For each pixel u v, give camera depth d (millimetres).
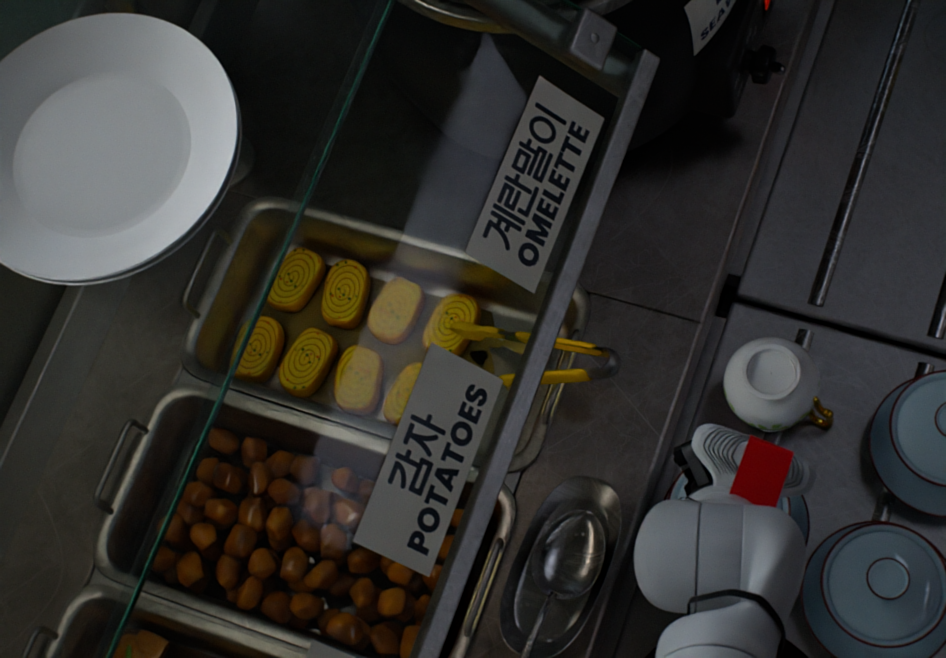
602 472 1463
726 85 1467
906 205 1566
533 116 1133
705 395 1529
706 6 1394
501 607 1422
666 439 1477
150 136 1065
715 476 1251
